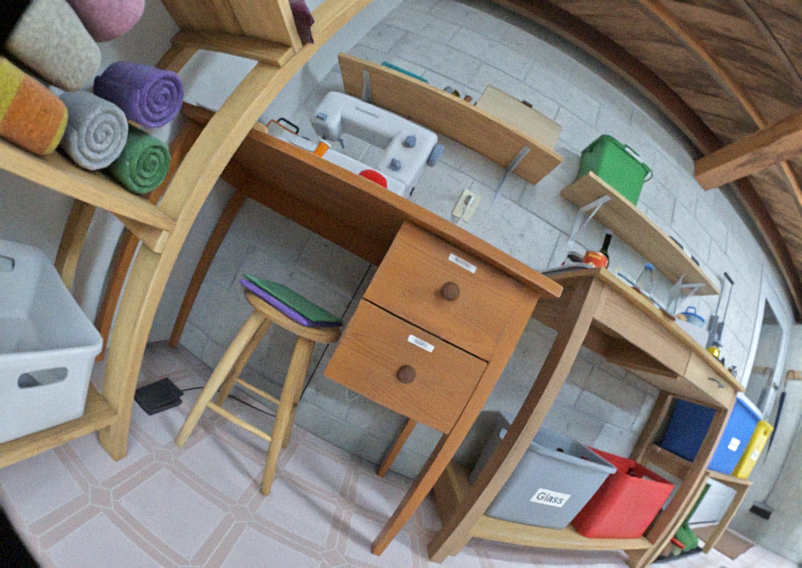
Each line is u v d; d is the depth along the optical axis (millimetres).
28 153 82
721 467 705
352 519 613
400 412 534
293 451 789
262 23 326
